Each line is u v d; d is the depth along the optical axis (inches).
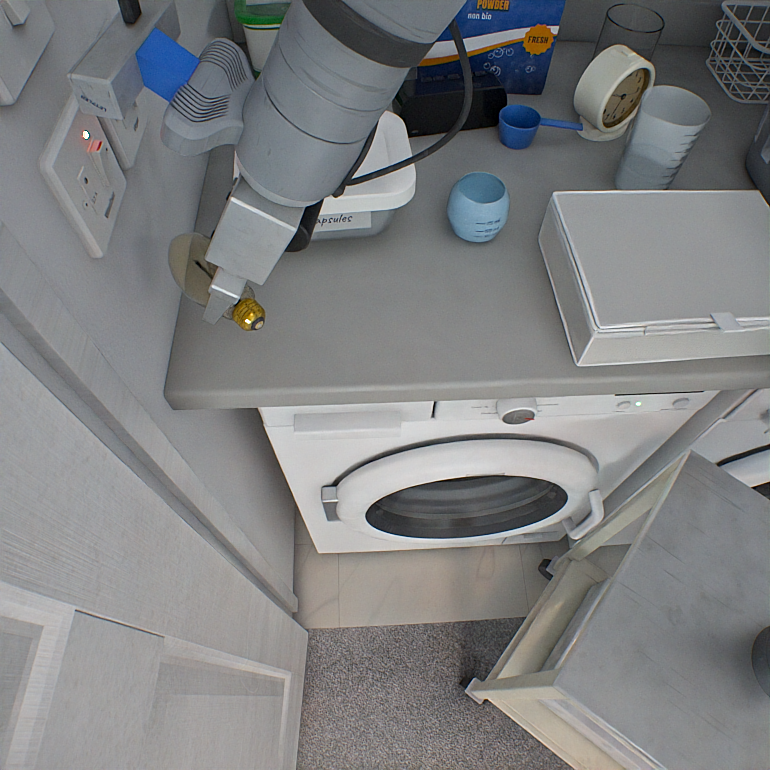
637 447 33.54
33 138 12.61
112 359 16.76
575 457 32.24
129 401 16.85
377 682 47.66
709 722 21.66
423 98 26.81
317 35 9.65
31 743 10.25
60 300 13.01
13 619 10.13
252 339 22.21
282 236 14.09
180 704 18.46
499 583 52.12
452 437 31.51
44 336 12.29
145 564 15.32
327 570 52.48
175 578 17.59
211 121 12.00
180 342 22.09
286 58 10.54
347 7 8.80
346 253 24.58
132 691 14.52
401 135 23.63
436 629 49.98
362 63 9.88
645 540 25.51
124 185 16.99
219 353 21.86
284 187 12.99
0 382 9.20
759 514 26.17
